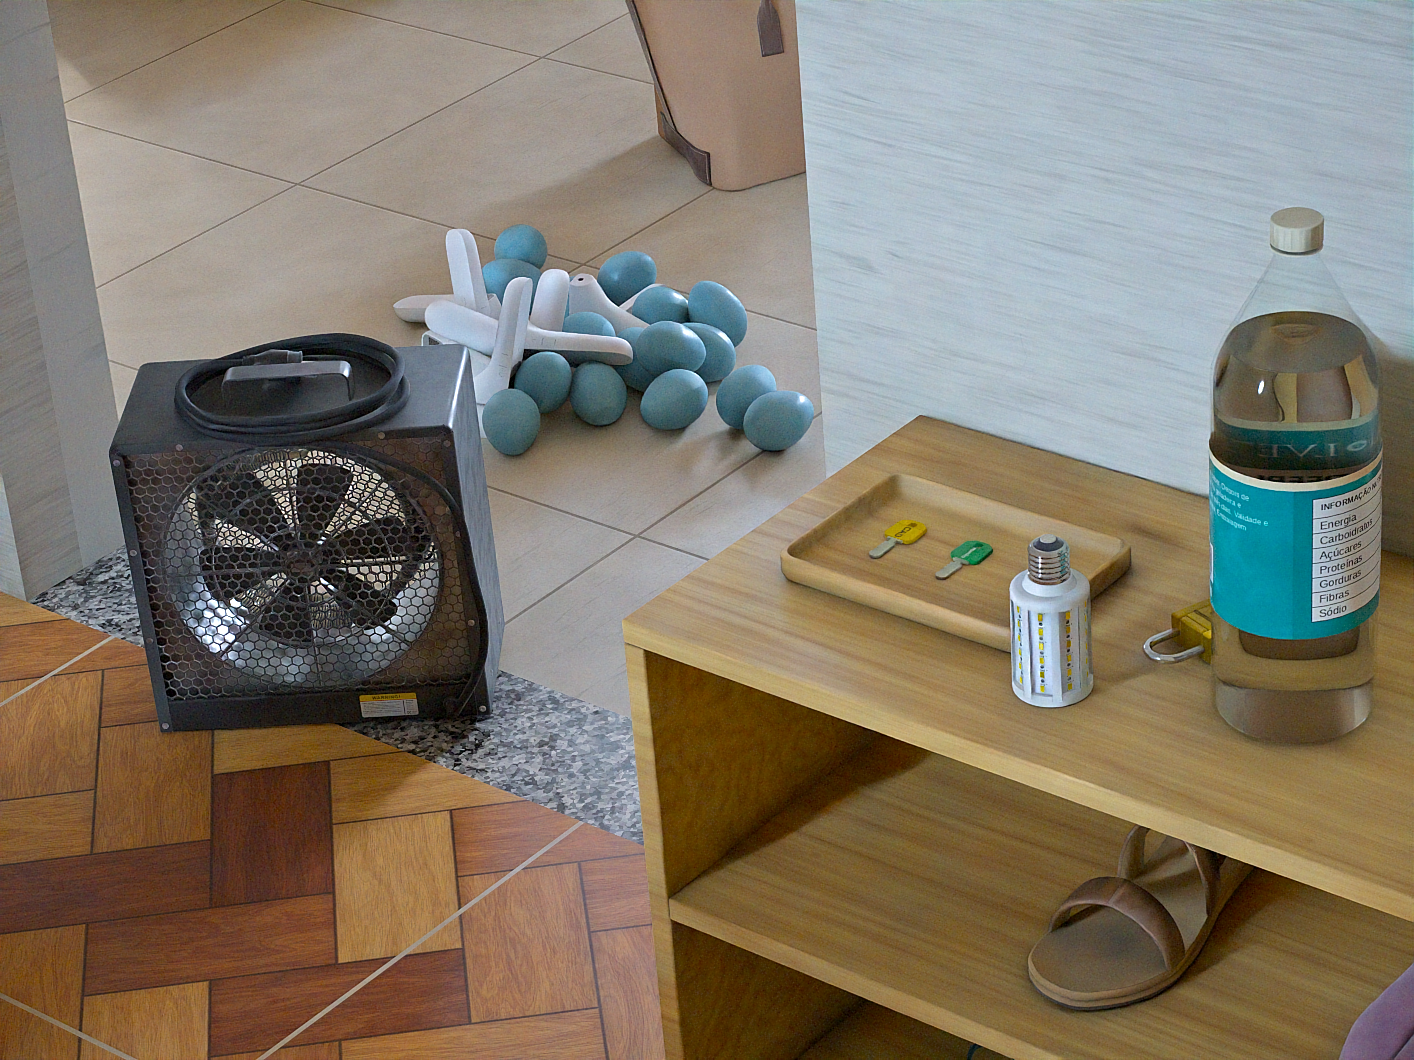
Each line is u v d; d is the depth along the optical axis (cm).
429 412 315.3
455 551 319.2
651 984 291.2
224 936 301.4
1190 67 237.1
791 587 244.9
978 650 236.1
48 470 350.5
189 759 325.7
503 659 336.7
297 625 323.5
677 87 423.6
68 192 343.2
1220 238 241.6
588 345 375.4
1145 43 238.5
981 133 250.7
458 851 309.7
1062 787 223.3
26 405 346.0
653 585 346.5
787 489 361.1
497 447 370.0
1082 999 236.7
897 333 263.9
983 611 239.4
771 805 260.1
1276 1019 235.8
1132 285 248.1
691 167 429.5
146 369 327.4
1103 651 234.9
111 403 354.9
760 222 416.8
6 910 307.0
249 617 334.6
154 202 434.6
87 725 332.0
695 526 355.9
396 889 305.5
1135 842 246.2
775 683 235.9
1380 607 237.1
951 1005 239.7
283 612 322.8
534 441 374.0
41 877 311.0
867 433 270.3
